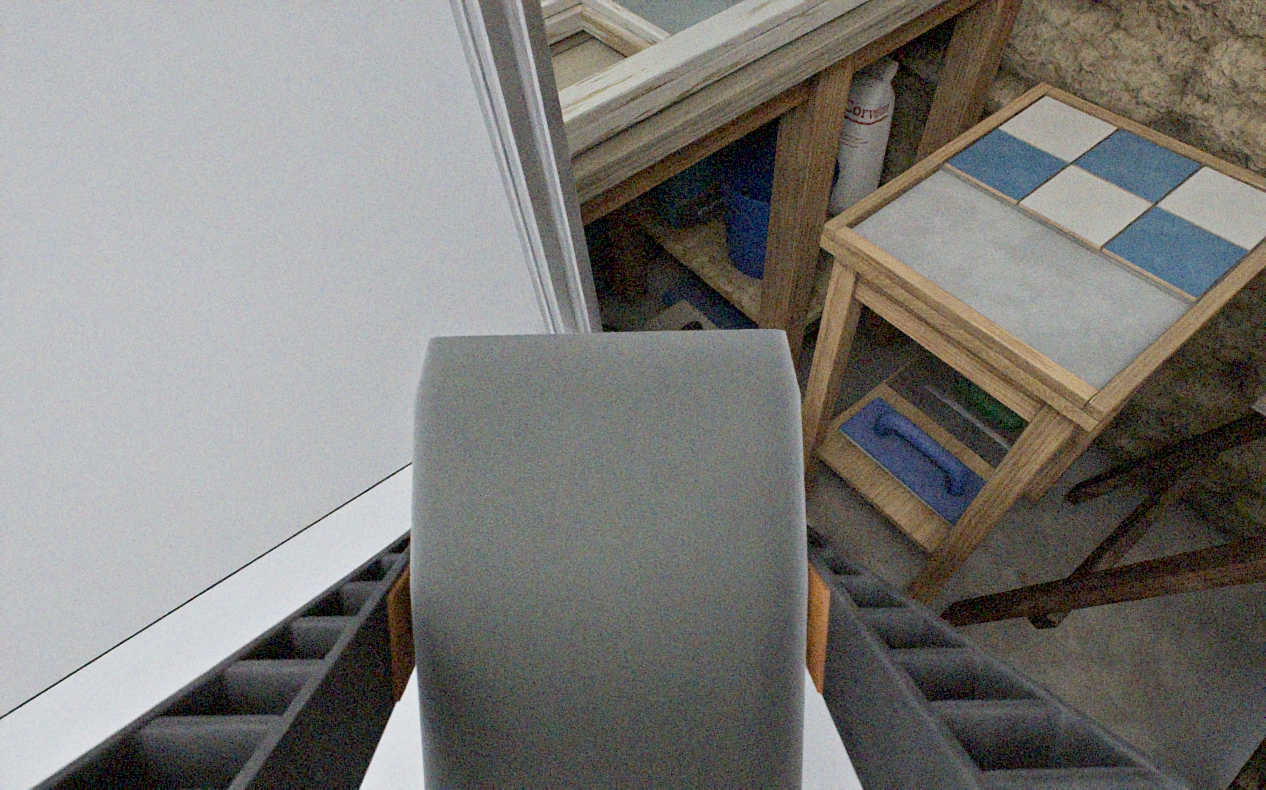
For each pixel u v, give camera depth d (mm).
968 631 1183
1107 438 1324
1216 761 1042
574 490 124
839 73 810
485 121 337
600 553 121
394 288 373
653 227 1367
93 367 302
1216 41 863
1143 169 799
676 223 1331
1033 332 690
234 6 249
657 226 1368
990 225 781
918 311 740
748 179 1266
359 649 105
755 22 674
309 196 311
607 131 640
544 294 432
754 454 126
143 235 280
